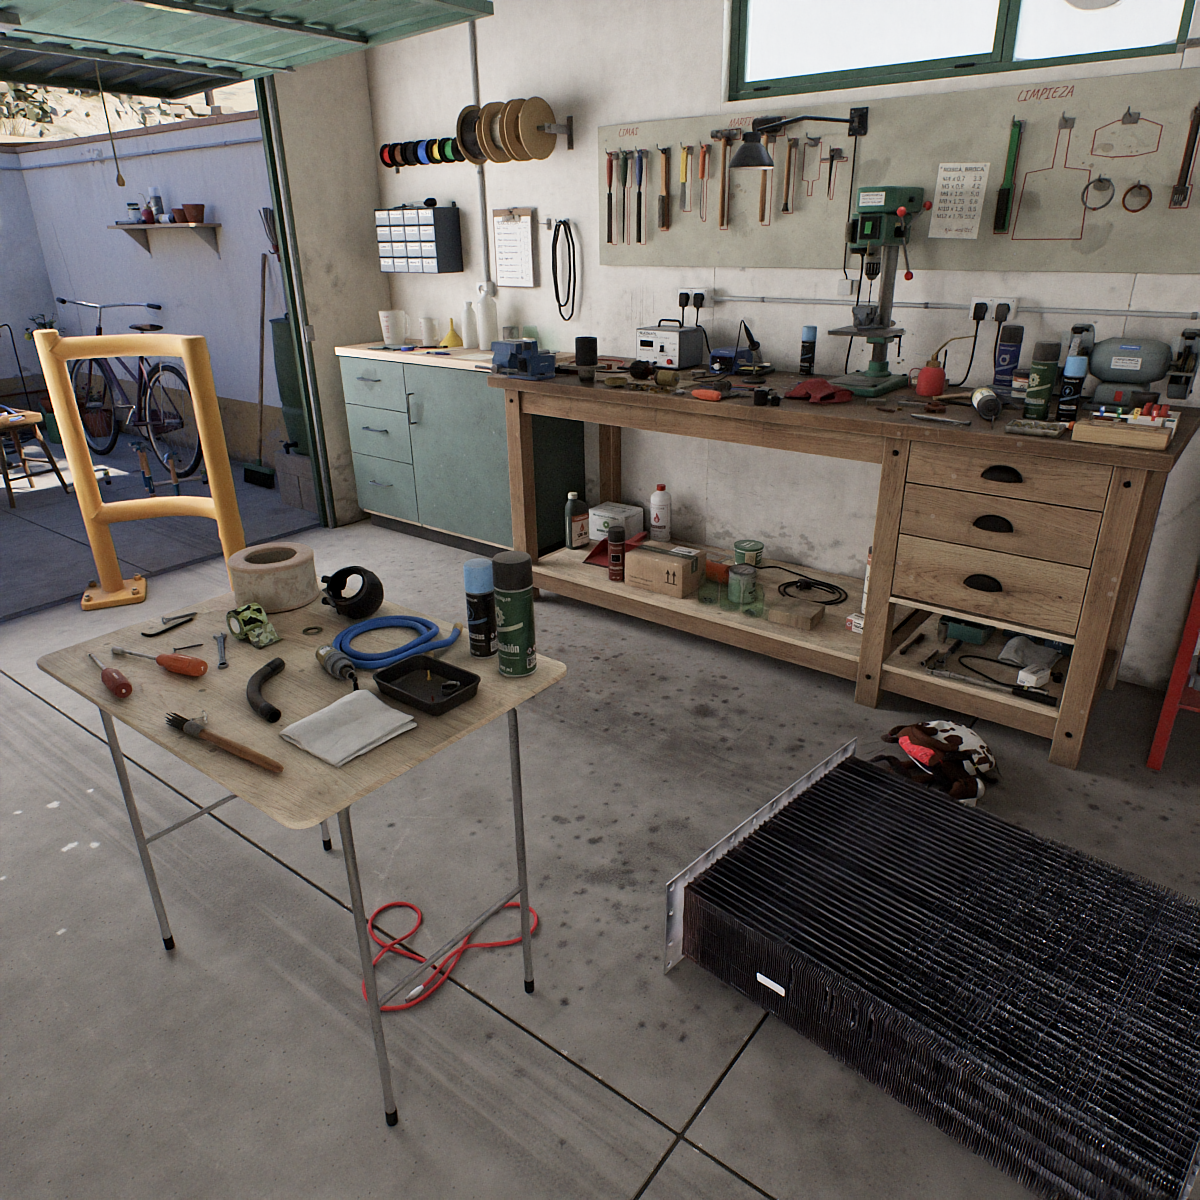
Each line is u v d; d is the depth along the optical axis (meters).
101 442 6.402
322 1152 1.425
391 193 4.169
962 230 2.695
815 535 3.380
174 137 5.084
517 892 1.603
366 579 1.654
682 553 3.204
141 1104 1.508
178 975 1.771
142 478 5.430
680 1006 1.685
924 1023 1.407
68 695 2.862
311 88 3.821
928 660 2.653
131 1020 1.670
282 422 5.352
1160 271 2.428
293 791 1.164
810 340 3.053
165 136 5.135
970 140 2.606
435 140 3.795
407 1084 1.537
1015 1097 1.299
